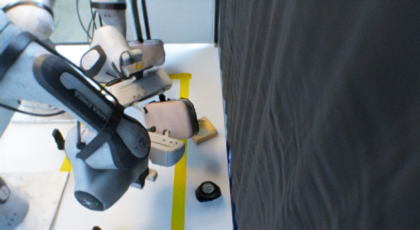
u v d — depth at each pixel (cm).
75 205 86.6
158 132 89.4
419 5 12.6
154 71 92.0
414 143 13.3
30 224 80.9
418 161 12.7
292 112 31.2
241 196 71.1
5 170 95.3
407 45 13.6
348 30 19.3
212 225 82.2
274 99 36.0
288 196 31.4
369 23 16.0
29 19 84.5
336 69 20.8
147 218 83.7
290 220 31.3
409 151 13.6
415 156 13.0
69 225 82.3
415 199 12.7
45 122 109.3
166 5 194.7
